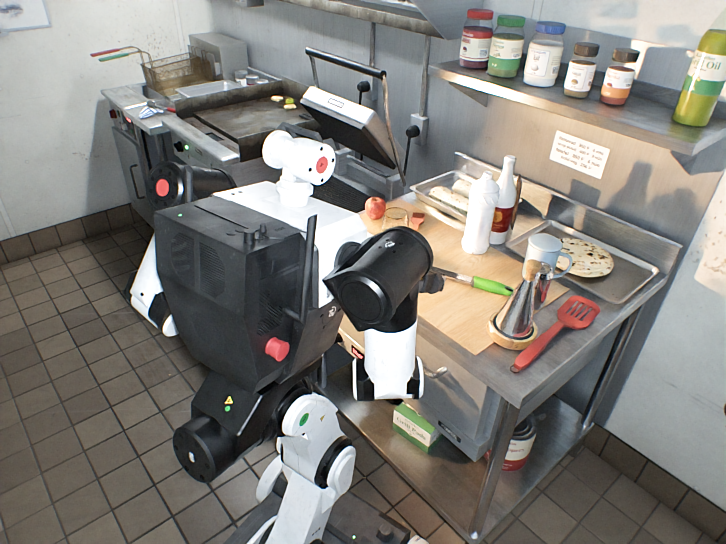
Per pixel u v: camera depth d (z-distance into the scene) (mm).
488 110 1851
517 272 1507
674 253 1481
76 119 2914
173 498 1854
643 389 1782
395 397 956
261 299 763
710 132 1208
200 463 891
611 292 1443
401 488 1915
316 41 2459
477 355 1226
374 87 2232
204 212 794
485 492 1418
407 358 854
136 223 3436
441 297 1399
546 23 1409
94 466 1949
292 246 764
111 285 2875
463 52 1613
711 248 1444
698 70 1174
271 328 794
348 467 1300
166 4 2943
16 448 1999
